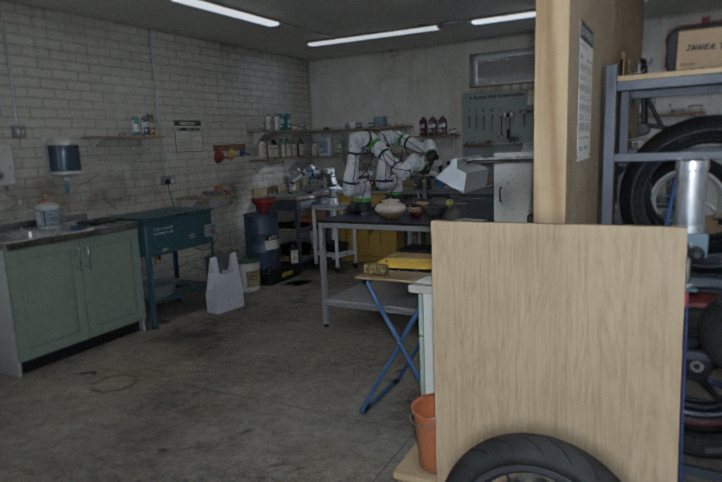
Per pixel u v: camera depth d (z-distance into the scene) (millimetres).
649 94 2870
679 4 5445
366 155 7418
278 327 4797
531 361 1740
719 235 2732
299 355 4139
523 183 3175
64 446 3006
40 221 4445
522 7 5222
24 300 3945
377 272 3010
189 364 4057
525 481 1797
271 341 4460
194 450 2901
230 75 6525
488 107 6813
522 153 3152
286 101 7472
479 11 5301
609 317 1619
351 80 7602
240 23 5401
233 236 6672
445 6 5042
